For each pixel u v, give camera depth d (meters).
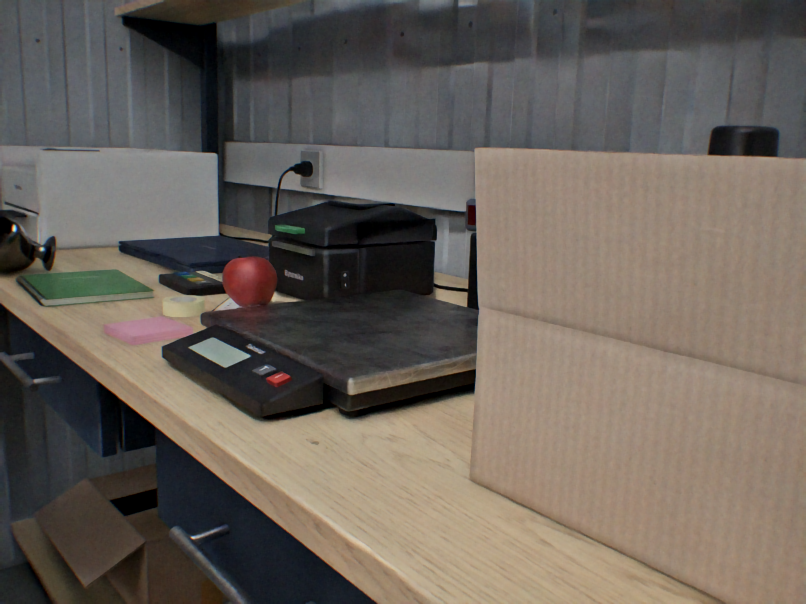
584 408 0.466
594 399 0.460
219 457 0.606
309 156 1.782
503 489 0.526
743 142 0.814
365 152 1.631
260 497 0.556
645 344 0.430
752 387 0.386
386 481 0.547
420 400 0.722
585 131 1.228
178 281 1.187
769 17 0.983
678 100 1.090
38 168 1.522
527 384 0.500
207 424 0.644
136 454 2.217
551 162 0.453
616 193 0.424
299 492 0.525
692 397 0.411
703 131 1.072
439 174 1.455
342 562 0.476
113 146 2.027
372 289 1.150
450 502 0.518
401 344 0.756
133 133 2.048
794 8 0.961
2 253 1.239
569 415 0.476
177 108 2.109
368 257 1.135
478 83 1.394
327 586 0.538
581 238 0.448
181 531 0.644
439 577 0.427
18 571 2.034
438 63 1.476
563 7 1.233
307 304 0.926
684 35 1.073
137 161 1.634
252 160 2.025
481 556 0.451
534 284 0.483
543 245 0.471
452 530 0.480
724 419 0.399
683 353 0.413
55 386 1.074
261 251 1.474
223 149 2.150
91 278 1.211
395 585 0.434
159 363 0.812
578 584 0.425
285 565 0.584
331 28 1.738
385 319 0.861
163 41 1.968
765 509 0.387
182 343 0.801
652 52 1.121
